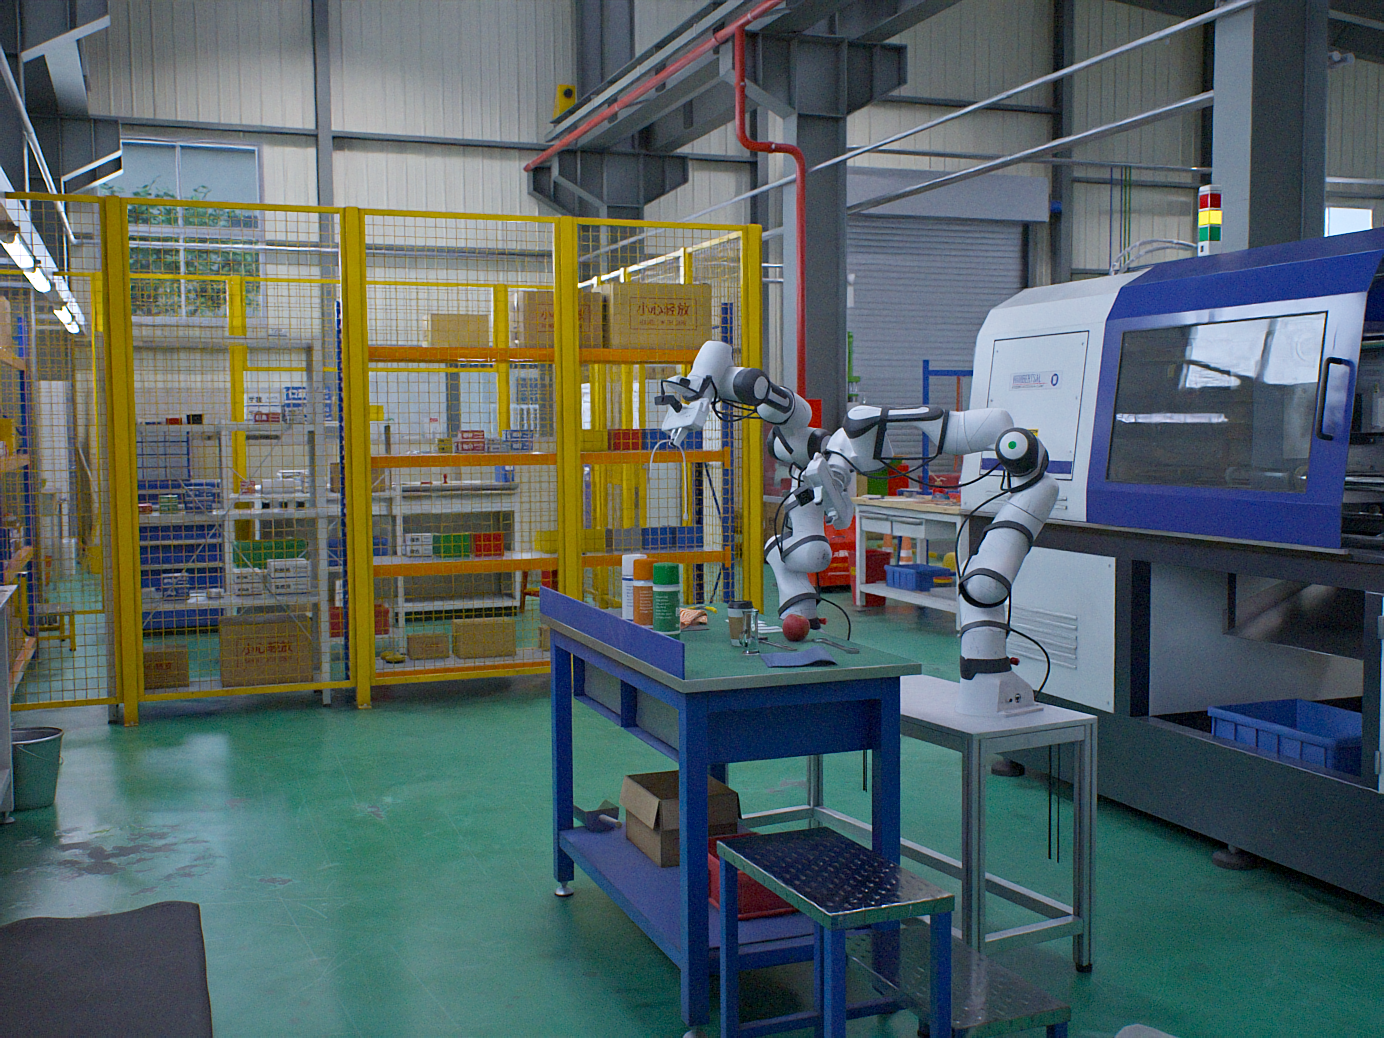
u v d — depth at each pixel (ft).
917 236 63.269
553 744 13.737
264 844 15.611
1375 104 71.958
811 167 38.581
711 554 25.374
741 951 10.615
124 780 18.499
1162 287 15.497
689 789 10.326
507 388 35.342
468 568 23.866
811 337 38.883
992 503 18.202
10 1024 10.917
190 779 18.513
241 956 12.334
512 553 25.168
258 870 14.703
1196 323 14.753
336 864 14.874
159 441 31.532
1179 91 67.834
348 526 22.914
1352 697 17.045
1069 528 16.755
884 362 62.954
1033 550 17.536
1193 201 68.435
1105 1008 11.102
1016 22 64.550
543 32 57.077
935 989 8.753
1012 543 11.651
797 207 36.872
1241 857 14.495
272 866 14.831
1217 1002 11.208
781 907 11.322
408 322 55.862
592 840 13.391
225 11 52.925
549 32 57.171
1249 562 14.135
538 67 57.100
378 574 23.354
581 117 50.932
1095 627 16.436
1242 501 13.919
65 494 45.025
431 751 19.956
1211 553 14.633
